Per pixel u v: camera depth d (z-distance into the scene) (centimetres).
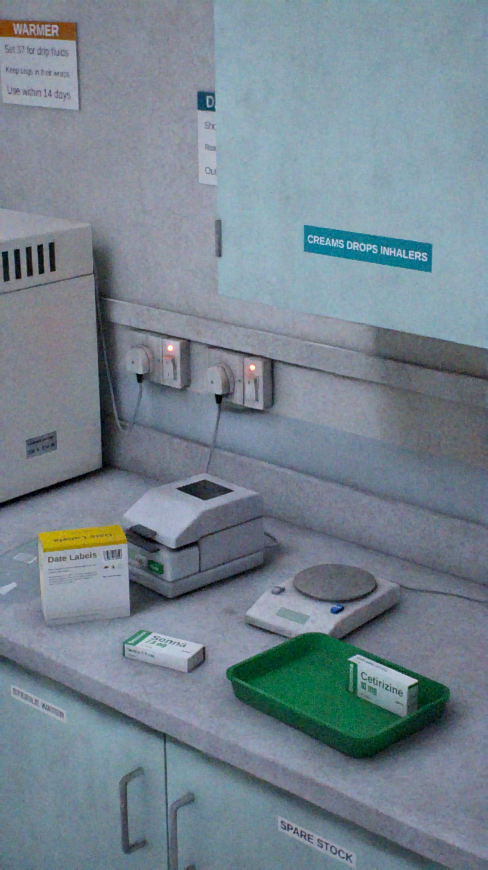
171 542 212.5
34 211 271.1
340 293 184.6
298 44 179.5
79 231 250.3
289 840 177.0
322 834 172.8
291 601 205.9
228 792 182.7
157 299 254.4
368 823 164.2
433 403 219.2
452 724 180.0
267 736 177.6
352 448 232.3
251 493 220.8
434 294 174.8
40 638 203.4
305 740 176.6
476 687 188.9
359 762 171.7
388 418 225.8
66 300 251.3
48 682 203.3
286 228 188.1
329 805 167.8
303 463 240.3
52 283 248.2
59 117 260.1
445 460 220.3
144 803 195.1
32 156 267.6
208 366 245.7
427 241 173.6
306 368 234.8
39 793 211.7
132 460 266.6
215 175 237.4
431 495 223.8
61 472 258.9
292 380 237.5
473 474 217.4
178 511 216.2
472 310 171.7
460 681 190.5
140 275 255.8
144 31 240.9
